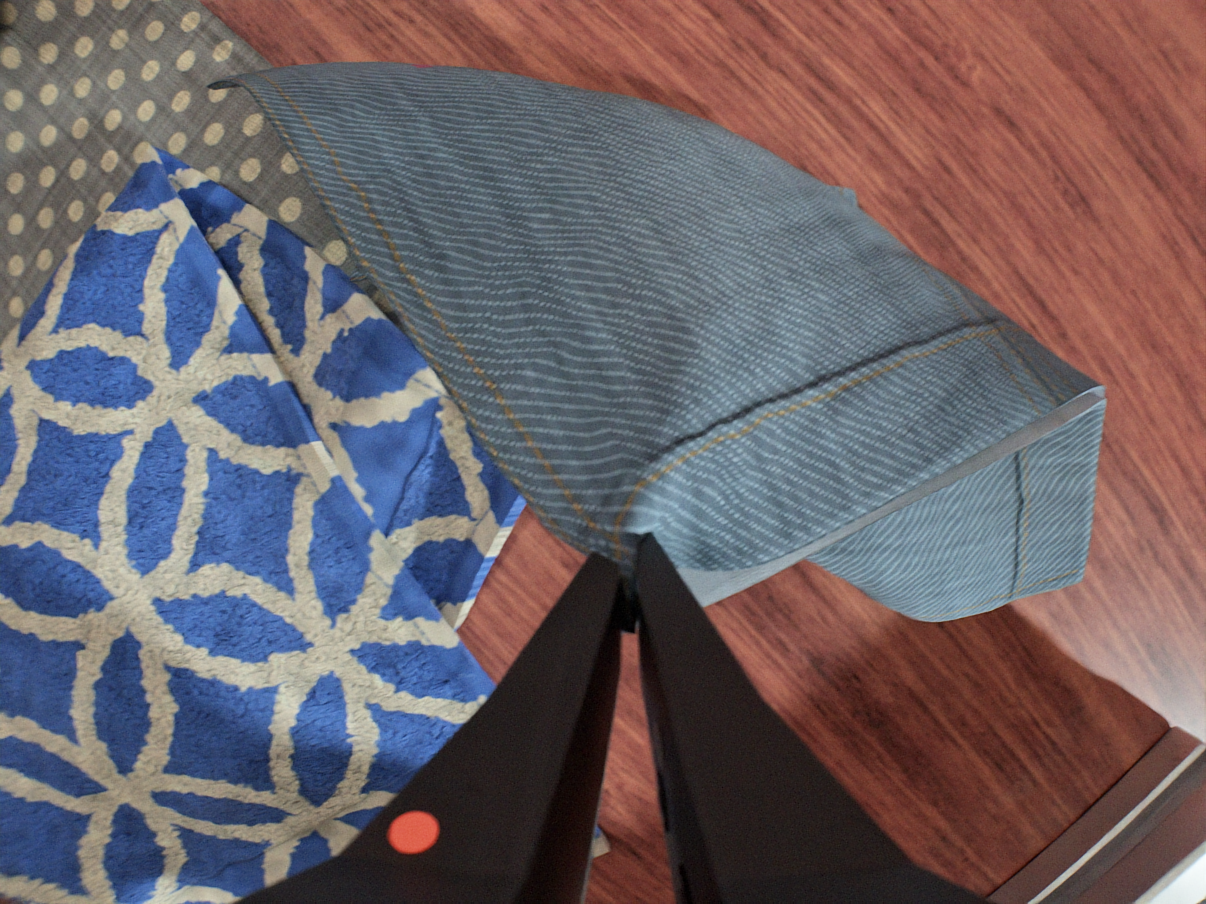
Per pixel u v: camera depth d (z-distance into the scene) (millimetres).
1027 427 119
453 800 51
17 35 167
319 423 167
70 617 141
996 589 171
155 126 170
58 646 140
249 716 160
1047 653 184
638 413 96
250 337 167
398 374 152
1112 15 167
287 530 168
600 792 80
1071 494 160
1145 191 172
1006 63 169
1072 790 189
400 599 171
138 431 160
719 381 102
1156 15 167
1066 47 169
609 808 189
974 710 186
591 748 70
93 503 151
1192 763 171
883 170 173
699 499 96
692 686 64
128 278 157
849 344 115
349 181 111
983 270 175
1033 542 166
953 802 189
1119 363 177
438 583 178
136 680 147
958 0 168
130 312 158
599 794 79
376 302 175
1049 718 186
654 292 106
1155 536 181
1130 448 179
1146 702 186
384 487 168
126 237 157
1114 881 160
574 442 95
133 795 152
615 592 80
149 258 159
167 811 157
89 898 154
